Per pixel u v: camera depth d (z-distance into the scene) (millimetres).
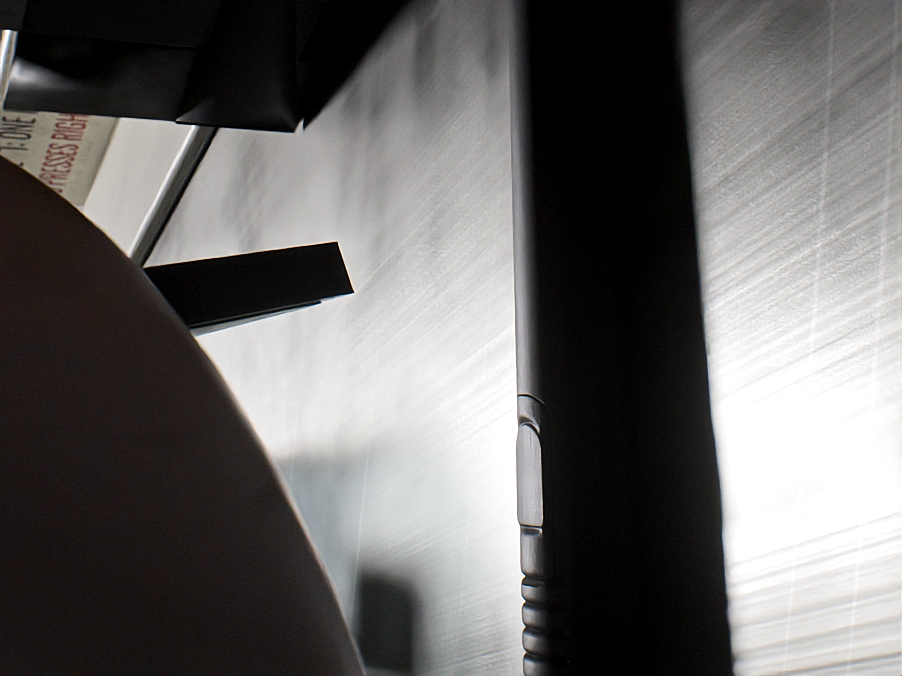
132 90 220
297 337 215
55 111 222
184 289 68
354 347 185
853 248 88
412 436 158
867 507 82
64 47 208
